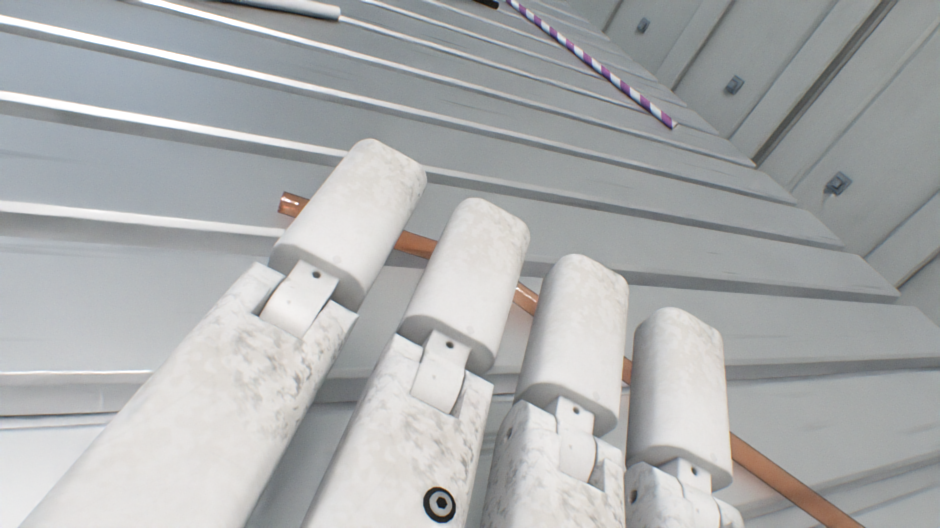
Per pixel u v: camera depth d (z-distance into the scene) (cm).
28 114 14.3
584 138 29.2
